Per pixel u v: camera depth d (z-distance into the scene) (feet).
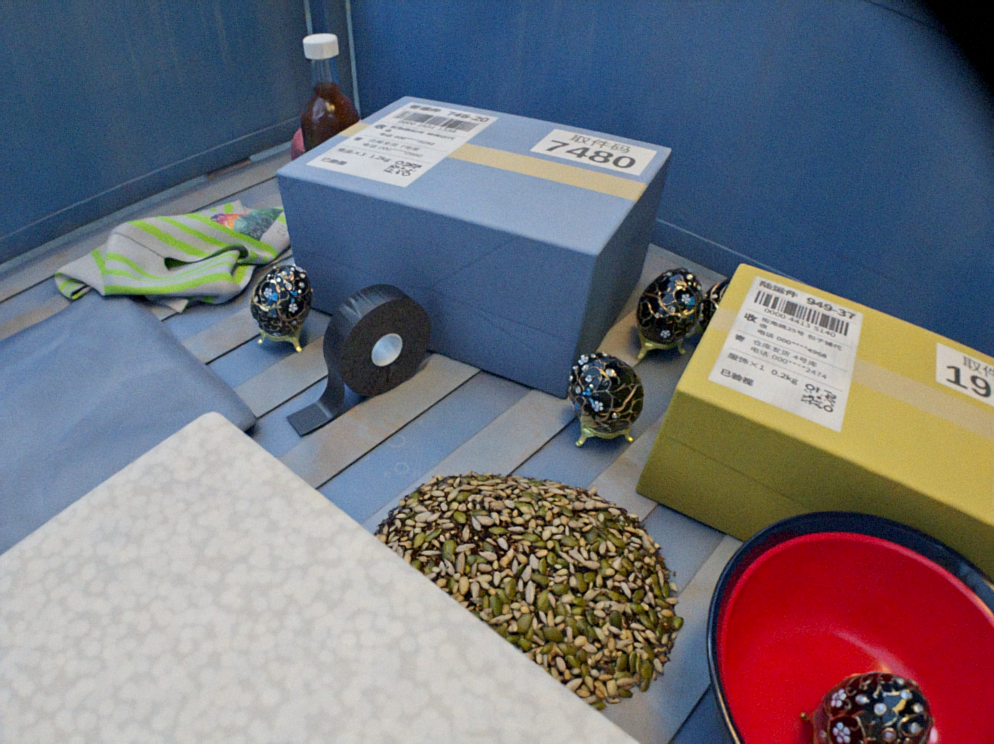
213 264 1.852
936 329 1.454
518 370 1.544
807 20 1.278
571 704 0.472
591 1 1.652
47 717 0.470
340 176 1.476
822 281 1.633
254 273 1.976
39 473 1.375
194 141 2.366
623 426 1.346
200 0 2.052
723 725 0.819
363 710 0.473
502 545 1.142
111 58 1.960
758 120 1.516
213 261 1.877
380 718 0.469
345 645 0.510
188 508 0.610
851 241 1.510
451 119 1.714
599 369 1.291
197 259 1.951
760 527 1.179
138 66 2.042
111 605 0.539
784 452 1.033
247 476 0.636
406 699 0.478
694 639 1.103
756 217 1.677
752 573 0.923
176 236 1.924
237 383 1.627
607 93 1.797
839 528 0.951
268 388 1.595
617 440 1.449
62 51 1.832
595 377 1.292
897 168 1.322
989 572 0.915
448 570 1.123
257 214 2.027
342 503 1.350
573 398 1.349
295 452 1.442
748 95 1.497
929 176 1.273
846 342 1.159
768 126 1.506
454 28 2.059
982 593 0.851
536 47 1.877
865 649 1.001
